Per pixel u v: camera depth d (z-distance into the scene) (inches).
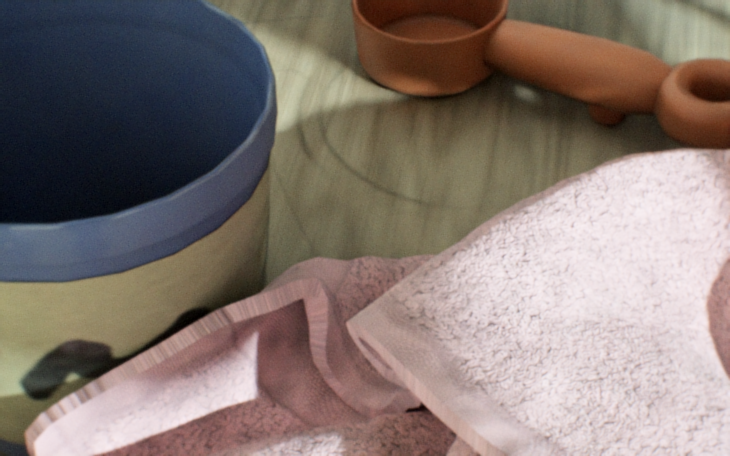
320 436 14.15
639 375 13.35
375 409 15.27
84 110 16.53
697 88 18.43
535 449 12.48
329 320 15.10
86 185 16.99
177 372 14.42
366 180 18.30
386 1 20.08
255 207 14.55
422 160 18.54
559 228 14.69
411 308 13.92
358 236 17.61
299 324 15.48
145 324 14.16
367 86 19.61
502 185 18.19
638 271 14.87
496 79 19.65
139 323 14.12
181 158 16.61
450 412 12.88
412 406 14.78
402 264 16.09
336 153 18.67
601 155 18.54
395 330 13.70
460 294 13.99
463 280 14.11
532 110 19.19
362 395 15.39
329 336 15.18
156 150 16.68
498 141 18.77
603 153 18.56
